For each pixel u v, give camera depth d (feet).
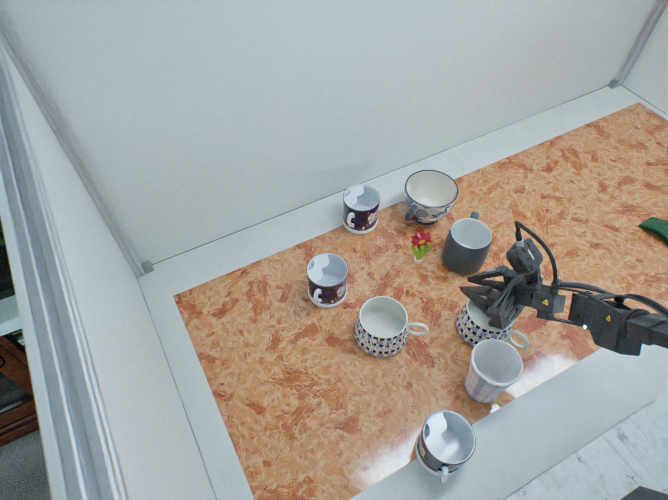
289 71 2.959
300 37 2.833
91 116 2.571
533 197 3.987
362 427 2.863
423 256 3.620
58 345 0.918
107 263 2.306
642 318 2.191
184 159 3.043
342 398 2.966
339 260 3.299
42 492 5.185
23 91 2.094
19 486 5.221
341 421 2.883
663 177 4.126
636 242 3.708
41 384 0.857
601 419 2.908
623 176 4.134
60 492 0.755
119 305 2.107
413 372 3.069
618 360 3.133
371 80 3.330
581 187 4.056
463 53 3.582
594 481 2.652
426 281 3.485
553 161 4.246
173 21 2.432
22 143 1.234
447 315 3.318
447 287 3.455
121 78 2.506
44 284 0.999
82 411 0.829
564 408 2.944
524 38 3.795
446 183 3.741
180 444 2.158
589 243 3.701
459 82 3.786
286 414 2.906
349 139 3.636
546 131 4.491
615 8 4.086
